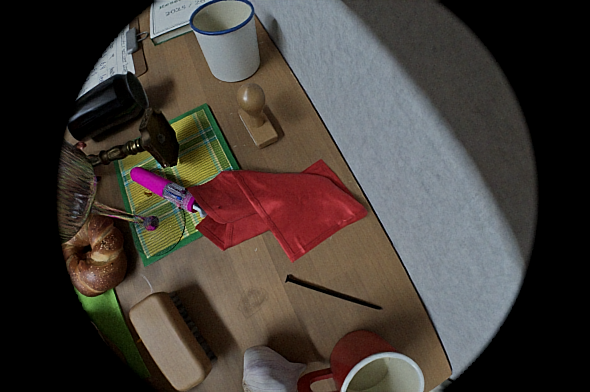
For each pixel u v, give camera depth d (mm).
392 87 150
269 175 251
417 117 140
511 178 93
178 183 258
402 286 236
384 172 210
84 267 195
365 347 175
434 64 109
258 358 175
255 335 218
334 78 221
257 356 177
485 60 80
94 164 226
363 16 140
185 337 185
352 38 164
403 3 105
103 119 243
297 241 246
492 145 98
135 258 236
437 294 201
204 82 307
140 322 184
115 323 211
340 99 229
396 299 232
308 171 270
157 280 230
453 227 149
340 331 222
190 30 339
